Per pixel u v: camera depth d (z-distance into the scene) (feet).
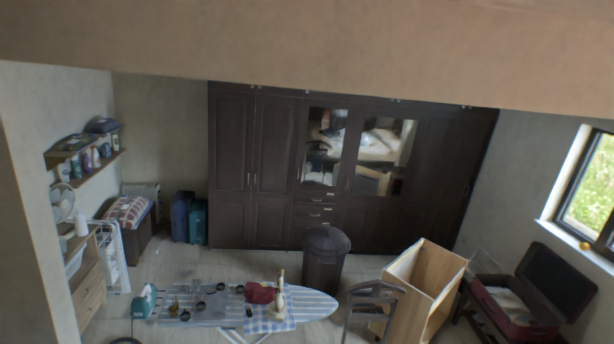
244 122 11.311
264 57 3.872
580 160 9.278
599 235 8.620
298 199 12.697
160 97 12.727
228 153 11.687
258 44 3.810
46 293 4.891
